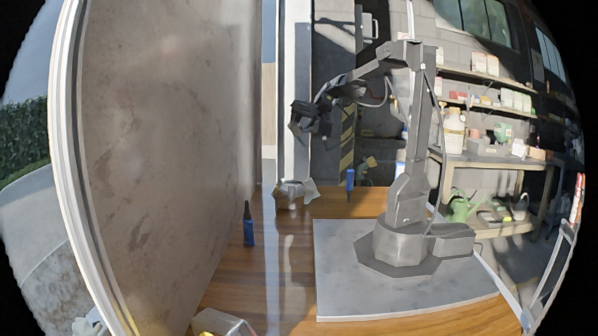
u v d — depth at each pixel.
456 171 2.358
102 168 0.210
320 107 0.795
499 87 2.091
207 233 0.507
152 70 0.287
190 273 0.413
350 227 0.714
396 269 0.504
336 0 1.112
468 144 1.877
